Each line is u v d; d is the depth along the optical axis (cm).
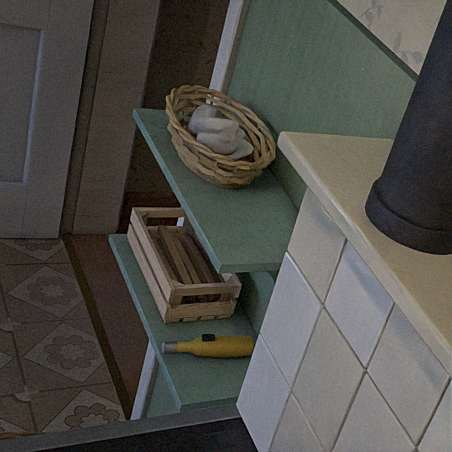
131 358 247.7
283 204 140.0
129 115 272.3
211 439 123.6
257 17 152.4
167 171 136.2
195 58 286.3
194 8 275.0
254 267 122.5
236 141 135.4
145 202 310.1
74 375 233.9
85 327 251.9
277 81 146.1
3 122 250.7
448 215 89.5
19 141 256.7
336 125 129.4
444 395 86.3
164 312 146.4
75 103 256.3
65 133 260.7
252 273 155.9
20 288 256.2
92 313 258.0
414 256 89.5
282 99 144.6
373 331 97.4
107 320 258.0
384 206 90.7
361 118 123.4
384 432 95.7
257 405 124.1
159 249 156.7
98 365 240.5
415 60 111.9
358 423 100.4
